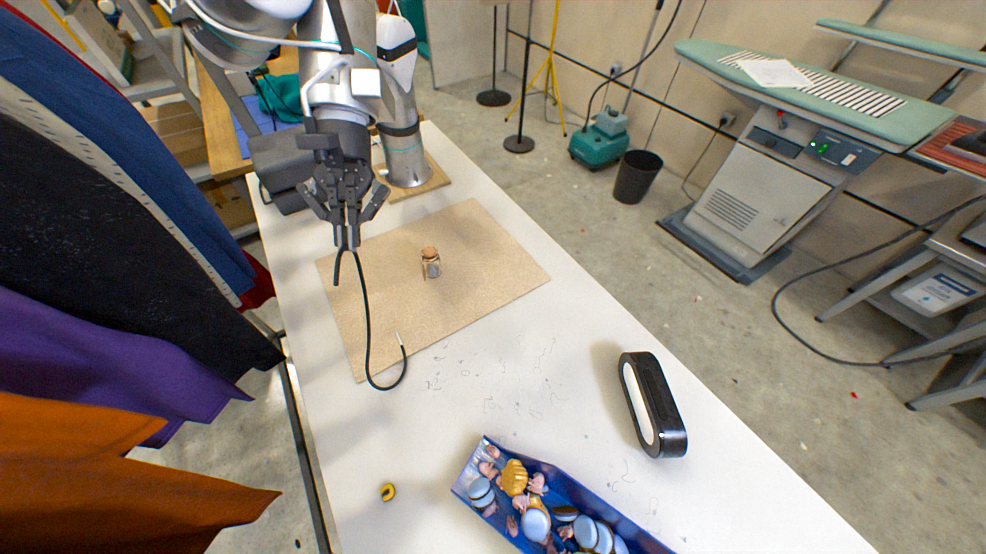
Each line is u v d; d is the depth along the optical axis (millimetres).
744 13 1797
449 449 575
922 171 1501
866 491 1266
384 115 462
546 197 2386
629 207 2307
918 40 1316
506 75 3743
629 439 581
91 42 1295
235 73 901
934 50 1266
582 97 2998
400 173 989
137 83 1448
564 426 596
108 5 3536
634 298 1830
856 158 1257
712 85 2071
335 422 605
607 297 770
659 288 1871
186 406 510
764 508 518
